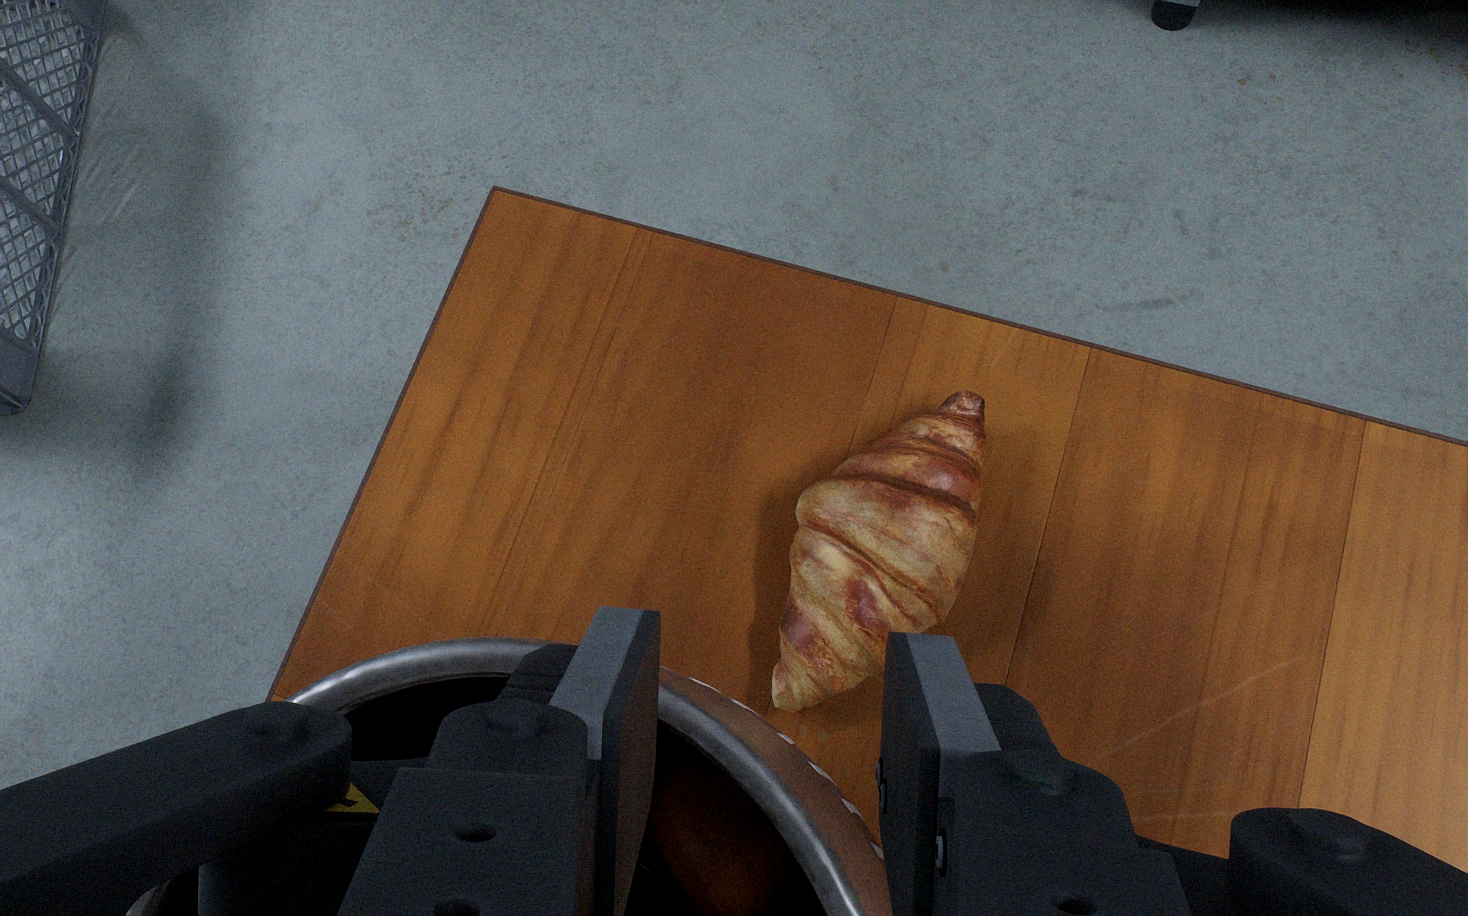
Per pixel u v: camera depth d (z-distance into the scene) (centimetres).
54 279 156.9
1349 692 45.6
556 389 55.8
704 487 52.9
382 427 141.1
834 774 47.6
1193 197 134.7
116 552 140.9
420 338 144.6
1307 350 126.3
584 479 53.9
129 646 136.3
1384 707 45.3
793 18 152.5
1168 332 129.5
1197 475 49.5
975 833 7.9
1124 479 50.0
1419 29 137.6
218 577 137.6
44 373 151.8
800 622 47.7
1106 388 51.5
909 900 11.1
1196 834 44.8
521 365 56.5
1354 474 48.5
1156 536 48.9
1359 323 126.4
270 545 138.0
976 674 48.1
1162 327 129.8
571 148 151.0
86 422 148.1
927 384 52.9
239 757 9.9
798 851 26.9
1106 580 48.6
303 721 10.3
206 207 157.1
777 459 52.8
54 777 9.4
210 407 146.0
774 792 27.2
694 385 54.7
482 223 59.8
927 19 149.1
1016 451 51.1
